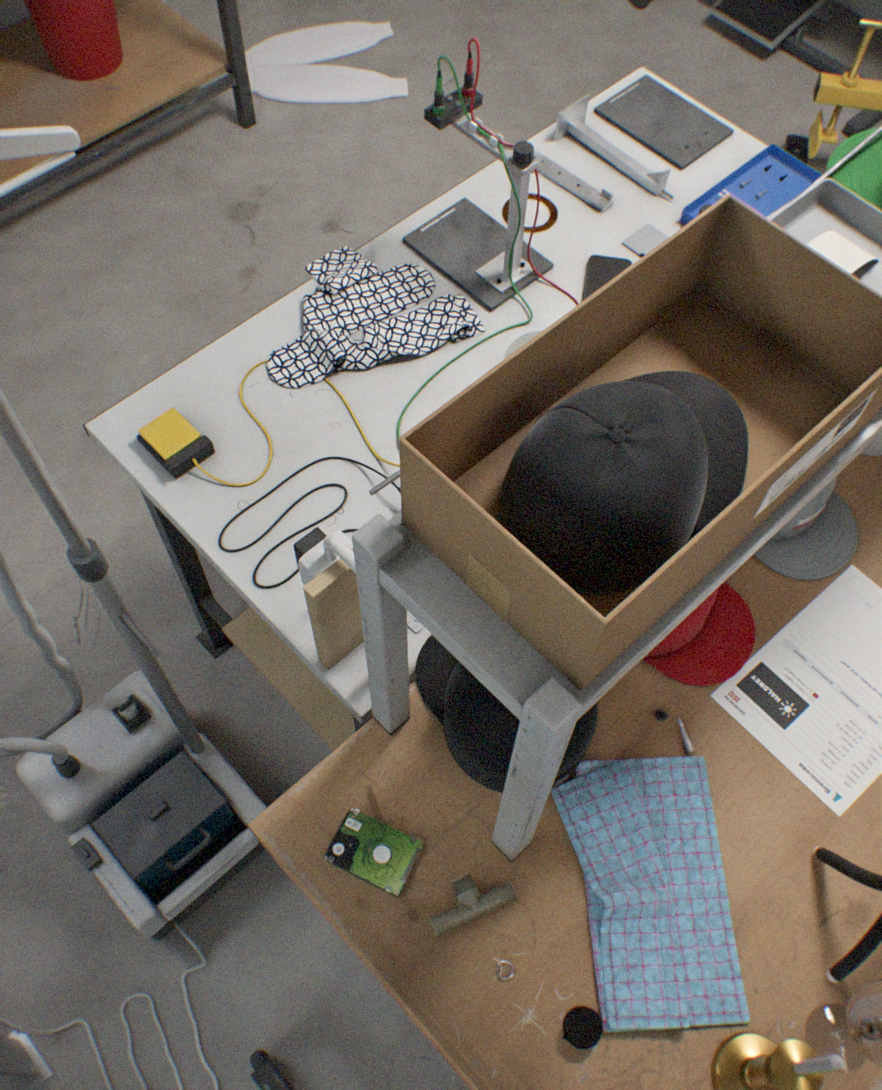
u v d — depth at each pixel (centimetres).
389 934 120.1
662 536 87.1
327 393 164.9
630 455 85.1
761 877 124.1
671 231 184.2
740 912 122.1
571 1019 113.9
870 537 147.9
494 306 173.4
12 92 289.6
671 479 85.6
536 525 87.1
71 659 227.3
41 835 208.4
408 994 117.0
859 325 95.9
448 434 89.0
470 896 119.9
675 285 103.4
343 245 290.5
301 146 310.2
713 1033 115.6
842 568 145.3
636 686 135.9
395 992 117.0
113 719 192.6
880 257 112.7
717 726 133.4
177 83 292.9
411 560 93.4
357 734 131.9
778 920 121.7
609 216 185.7
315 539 130.6
